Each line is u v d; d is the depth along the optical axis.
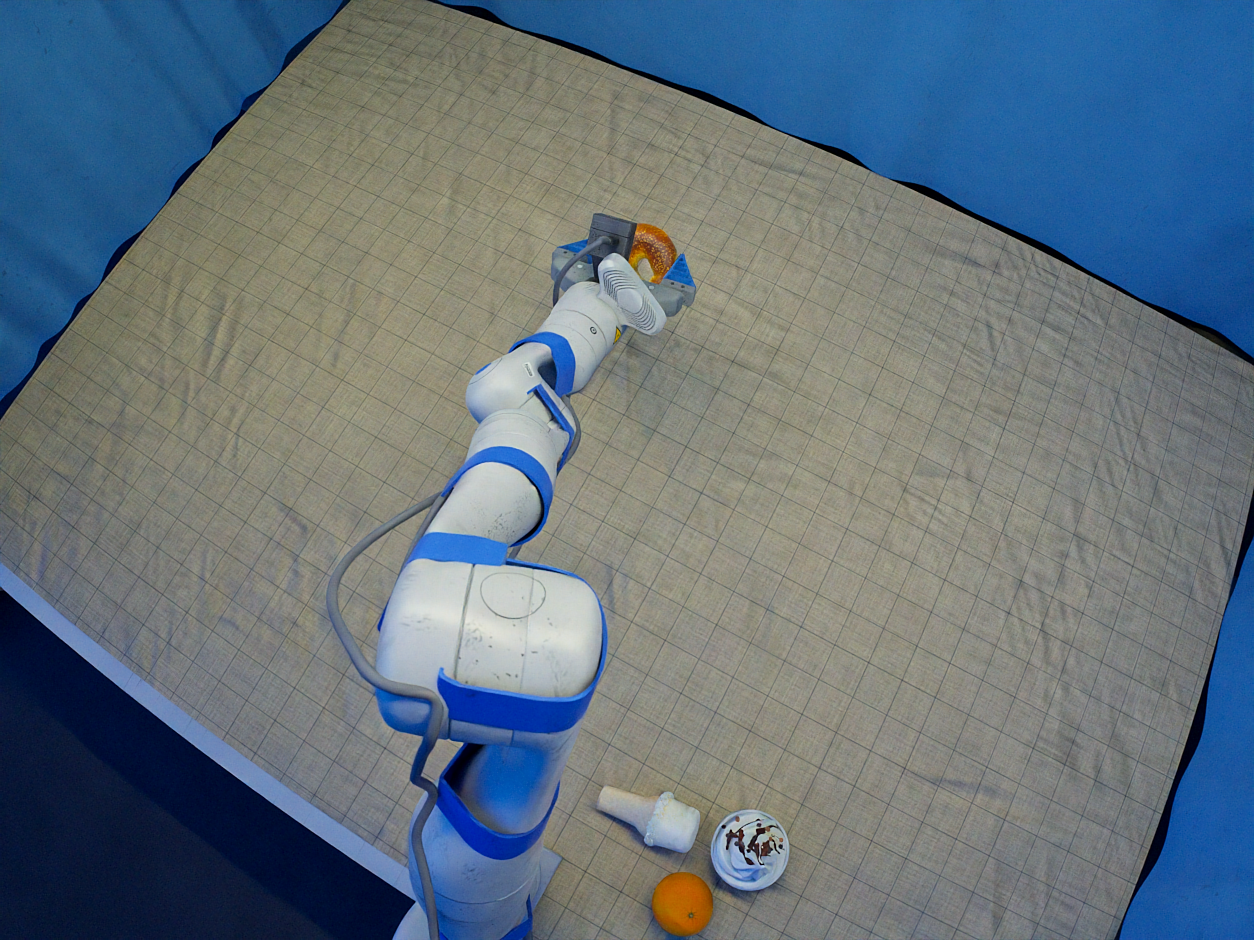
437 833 0.422
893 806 0.887
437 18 1.316
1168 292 1.060
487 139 1.218
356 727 0.932
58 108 0.937
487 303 1.118
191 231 1.180
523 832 0.397
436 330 1.106
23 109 0.891
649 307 0.699
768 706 0.930
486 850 0.402
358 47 1.299
